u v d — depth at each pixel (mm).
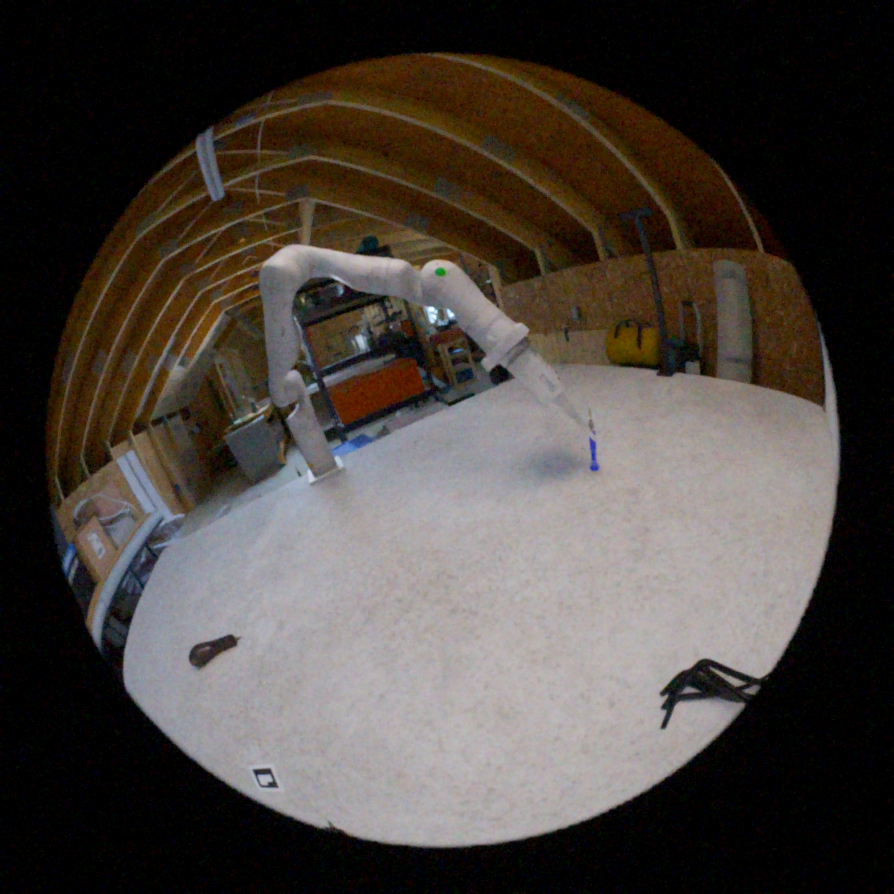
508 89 605
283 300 484
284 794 110
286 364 664
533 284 2270
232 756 146
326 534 599
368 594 414
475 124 964
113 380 1621
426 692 252
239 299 3434
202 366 3943
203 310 2798
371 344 2342
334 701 253
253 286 3913
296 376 802
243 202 1797
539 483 547
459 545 463
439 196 1592
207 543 709
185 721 172
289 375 796
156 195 636
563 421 755
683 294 1219
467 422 959
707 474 385
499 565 399
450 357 4329
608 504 430
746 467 346
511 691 230
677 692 149
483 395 1189
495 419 911
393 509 619
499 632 302
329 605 408
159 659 291
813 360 495
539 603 321
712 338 1177
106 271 649
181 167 624
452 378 4487
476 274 5621
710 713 98
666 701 145
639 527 363
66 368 621
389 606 383
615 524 388
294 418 820
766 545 214
